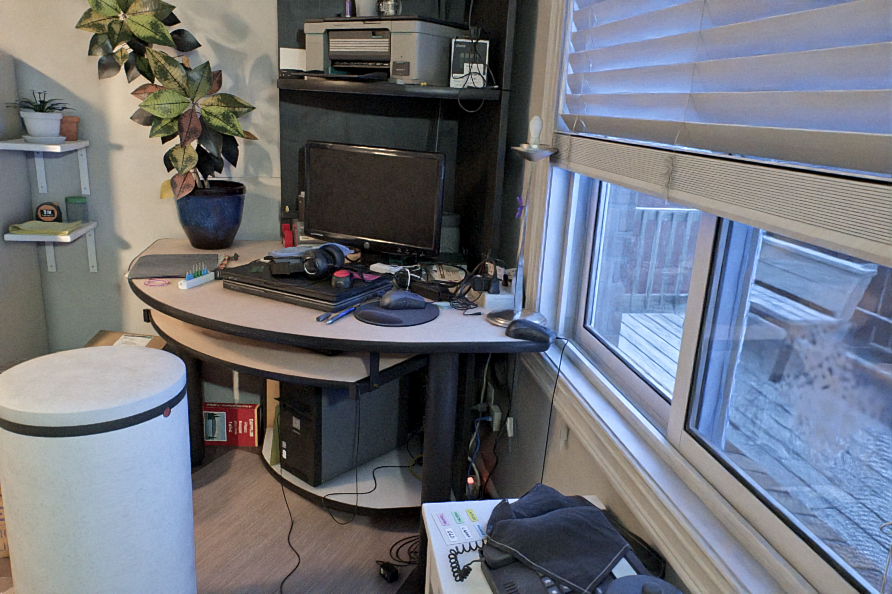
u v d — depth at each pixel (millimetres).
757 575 912
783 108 837
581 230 1686
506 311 1684
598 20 1417
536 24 1778
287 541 2005
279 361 1673
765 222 832
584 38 1473
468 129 2216
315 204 2117
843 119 749
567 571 1000
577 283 1724
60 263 2379
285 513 2137
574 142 1471
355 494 2082
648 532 1115
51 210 2270
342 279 1701
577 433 1427
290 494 2239
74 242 2367
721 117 980
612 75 1319
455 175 2436
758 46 896
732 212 899
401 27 1777
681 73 1069
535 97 1782
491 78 1909
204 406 2493
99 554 1324
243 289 1791
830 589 832
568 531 1050
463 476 2018
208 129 2119
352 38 1895
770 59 850
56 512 1283
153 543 1389
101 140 2292
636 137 1256
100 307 2443
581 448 1453
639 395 1394
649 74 1172
